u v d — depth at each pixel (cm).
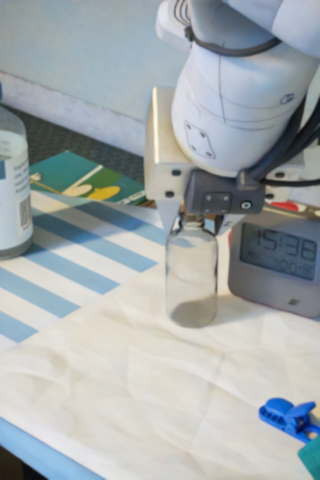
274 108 69.4
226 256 105.1
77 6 314.6
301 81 67.8
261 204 79.2
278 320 96.5
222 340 94.2
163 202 86.8
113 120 319.4
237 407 87.0
